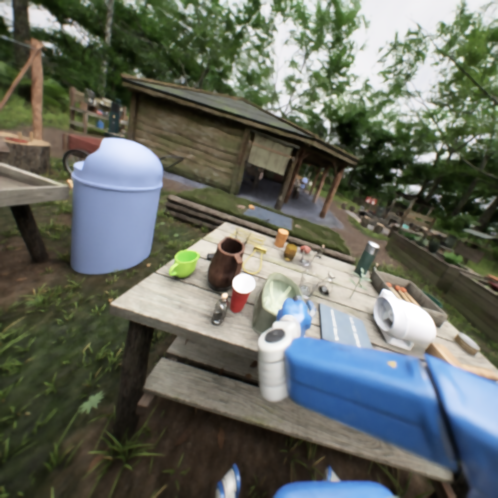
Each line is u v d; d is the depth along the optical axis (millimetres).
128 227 1131
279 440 708
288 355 237
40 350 716
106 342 812
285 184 4181
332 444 597
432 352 591
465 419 137
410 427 155
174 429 644
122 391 511
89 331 828
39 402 600
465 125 8623
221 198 2540
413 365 182
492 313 2064
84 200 968
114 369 738
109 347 799
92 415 612
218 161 4067
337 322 591
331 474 538
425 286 2872
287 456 676
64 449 537
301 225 2698
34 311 826
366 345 541
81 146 2185
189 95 3938
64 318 842
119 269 1187
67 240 1285
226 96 5595
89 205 979
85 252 1050
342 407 185
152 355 825
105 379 702
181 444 619
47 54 14183
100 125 5478
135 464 554
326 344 245
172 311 447
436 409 149
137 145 1115
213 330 437
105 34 9018
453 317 2149
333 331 549
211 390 621
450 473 630
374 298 838
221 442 652
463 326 2071
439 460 141
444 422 145
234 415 583
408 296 931
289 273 793
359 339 554
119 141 1037
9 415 559
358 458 735
